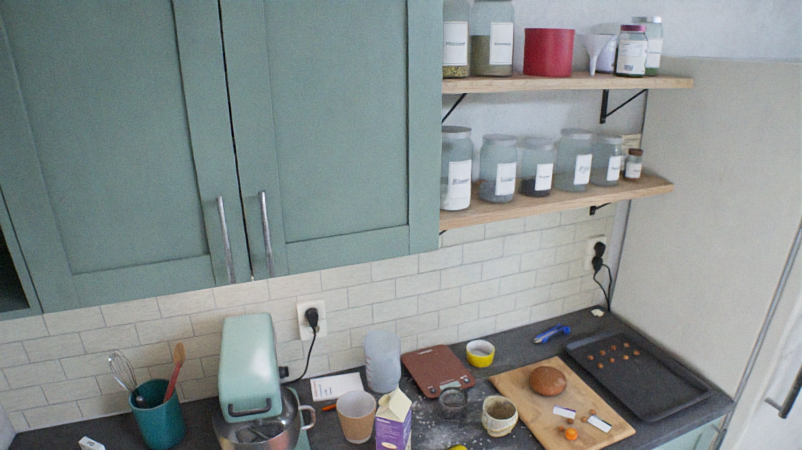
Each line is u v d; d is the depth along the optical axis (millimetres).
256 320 1150
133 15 671
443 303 1479
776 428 1294
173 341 1226
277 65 771
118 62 688
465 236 1413
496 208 1159
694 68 1228
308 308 1301
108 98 701
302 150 839
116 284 804
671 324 1435
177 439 1146
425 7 807
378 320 1420
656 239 1461
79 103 689
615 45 1248
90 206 750
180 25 692
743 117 1114
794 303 1050
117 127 722
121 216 773
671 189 1331
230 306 1245
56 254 750
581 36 1164
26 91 657
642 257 1530
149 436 1106
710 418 1180
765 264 1109
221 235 838
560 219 1517
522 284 1564
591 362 1416
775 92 1028
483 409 1160
